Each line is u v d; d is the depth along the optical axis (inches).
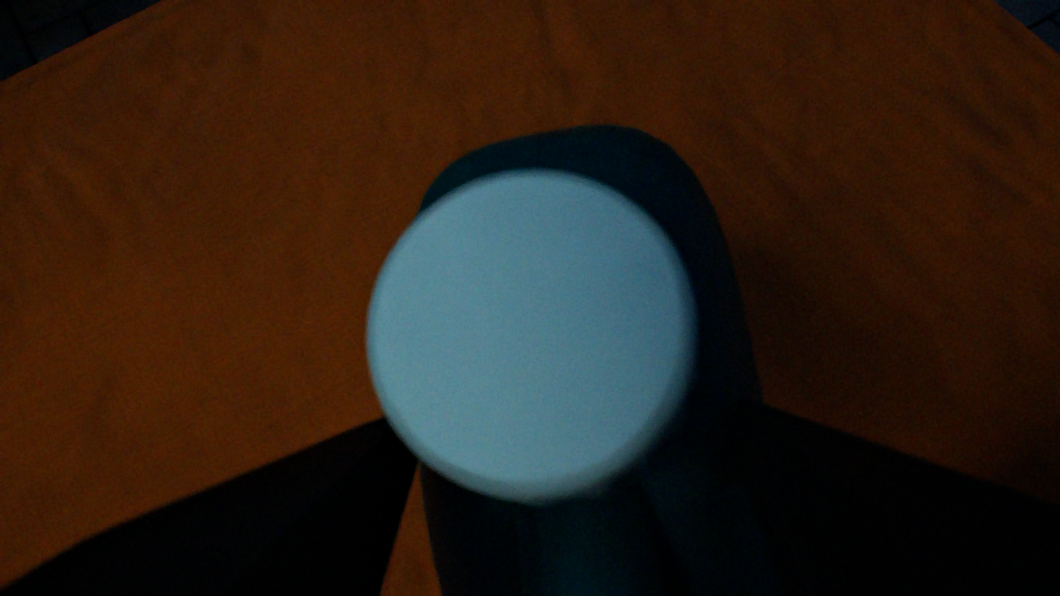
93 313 17.56
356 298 17.37
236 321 17.31
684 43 19.54
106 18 62.45
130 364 17.05
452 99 19.26
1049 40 57.01
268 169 18.77
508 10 20.23
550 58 19.58
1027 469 15.25
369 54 19.92
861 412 15.84
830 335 16.49
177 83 19.89
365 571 4.76
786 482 4.72
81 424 16.59
